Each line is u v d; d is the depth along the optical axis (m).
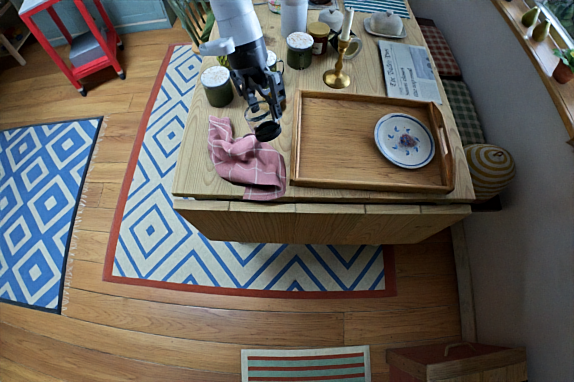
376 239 0.994
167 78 1.876
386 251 1.386
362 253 1.384
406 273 1.343
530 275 0.833
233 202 0.727
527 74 0.850
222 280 1.327
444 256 1.374
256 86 0.511
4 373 1.034
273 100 0.511
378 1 1.071
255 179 0.674
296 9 0.825
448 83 1.235
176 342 1.201
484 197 0.958
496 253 1.050
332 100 0.816
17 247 1.350
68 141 1.667
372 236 0.950
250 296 1.299
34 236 1.385
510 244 0.966
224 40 0.434
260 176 0.684
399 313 1.262
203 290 1.306
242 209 0.720
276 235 0.953
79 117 1.758
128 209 1.470
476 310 1.139
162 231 1.423
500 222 1.041
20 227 1.405
